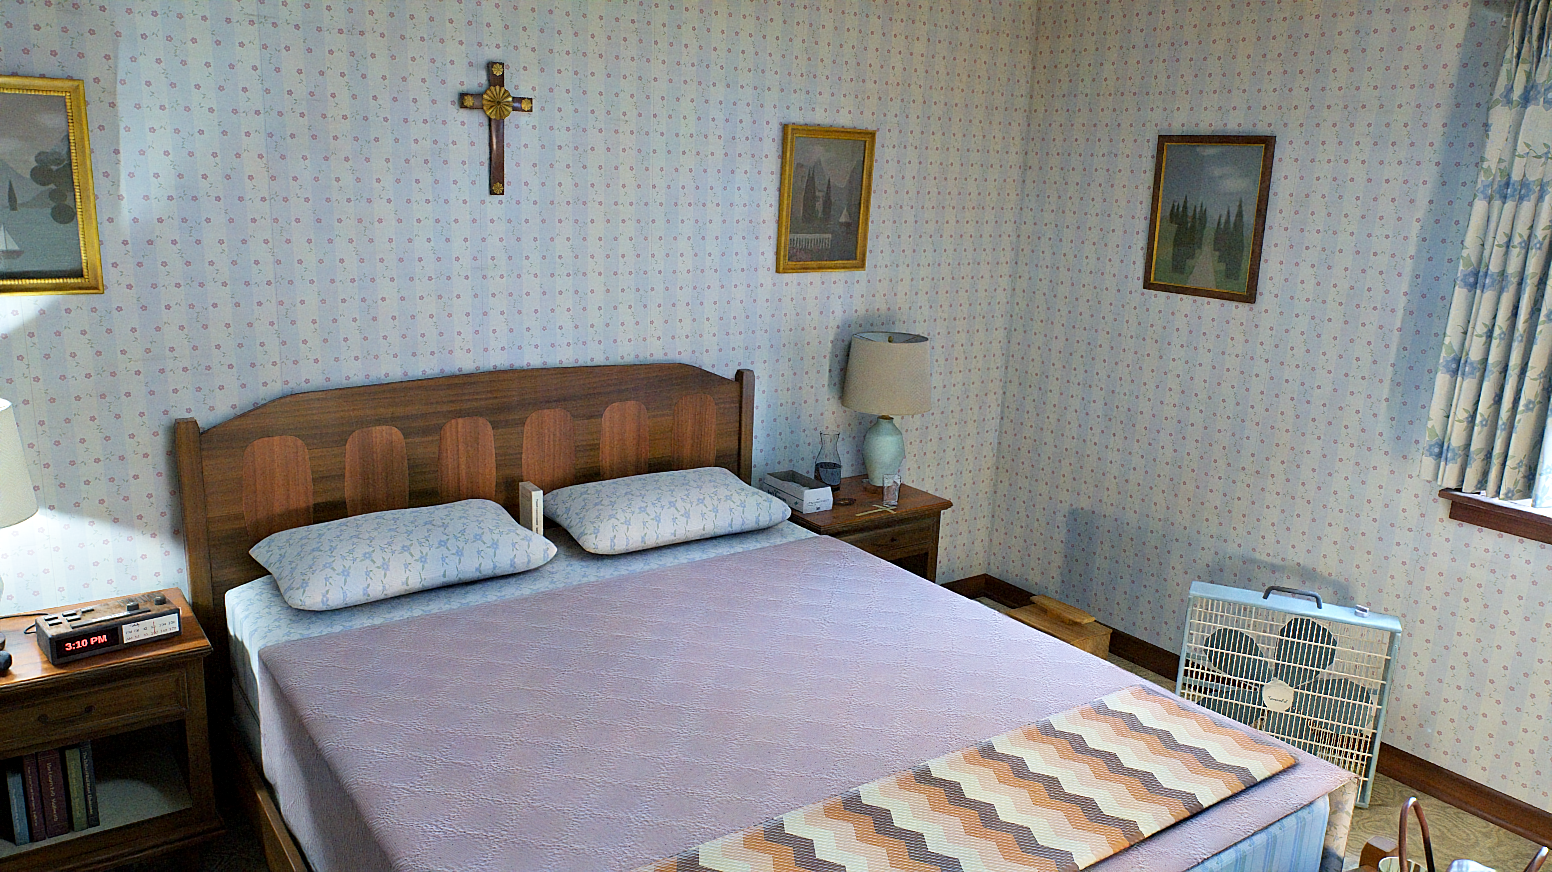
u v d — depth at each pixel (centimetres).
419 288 298.6
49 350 253.3
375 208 287.6
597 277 328.0
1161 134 370.2
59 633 232.8
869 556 310.2
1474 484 287.6
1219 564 370.1
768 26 342.9
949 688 234.5
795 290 370.7
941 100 389.2
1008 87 406.2
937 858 174.1
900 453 376.3
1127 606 402.0
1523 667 299.5
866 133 369.1
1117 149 384.6
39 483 257.8
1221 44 349.7
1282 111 336.3
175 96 256.7
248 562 282.6
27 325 249.9
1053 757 205.4
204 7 256.2
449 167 296.2
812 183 363.3
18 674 229.4
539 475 324.1
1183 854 180.3
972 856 174.9
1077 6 391.5
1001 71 402.5
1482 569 305.1
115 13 246.7
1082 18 390.3
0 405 238.2
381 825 179.1
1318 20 324.7
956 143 397.6
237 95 263.9
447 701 220.4
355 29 275.6
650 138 328.2
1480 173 279.4
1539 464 273.5
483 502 301.7
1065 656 251.5
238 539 280.0
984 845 177.9
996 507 448.6
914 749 209.4
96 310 256.9
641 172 328.9
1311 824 196.9
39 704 230.9
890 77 374.2
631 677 233.6
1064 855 175.7
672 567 296.9
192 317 268.7
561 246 319.4
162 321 265.2
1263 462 353.5
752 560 304.4
